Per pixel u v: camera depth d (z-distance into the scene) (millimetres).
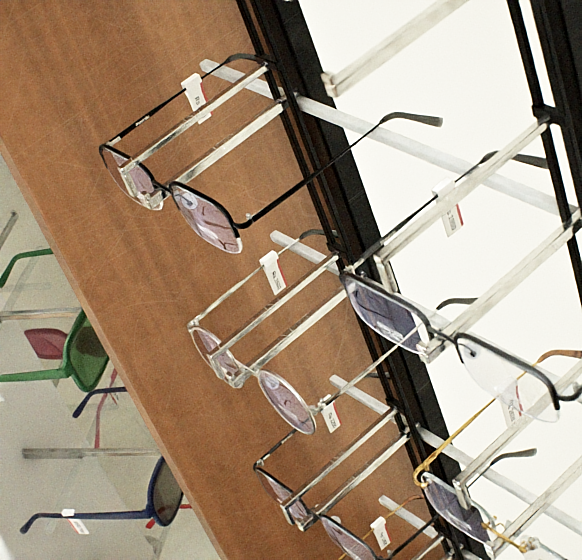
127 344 900
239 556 1036
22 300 1609
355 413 1063
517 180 759
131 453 1144
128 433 1781
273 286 888
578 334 811
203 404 960
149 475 1829
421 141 814
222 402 971
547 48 546
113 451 1150
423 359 574
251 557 1045
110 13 806
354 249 833
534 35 665
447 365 981
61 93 804
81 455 1164
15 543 1165
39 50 785
